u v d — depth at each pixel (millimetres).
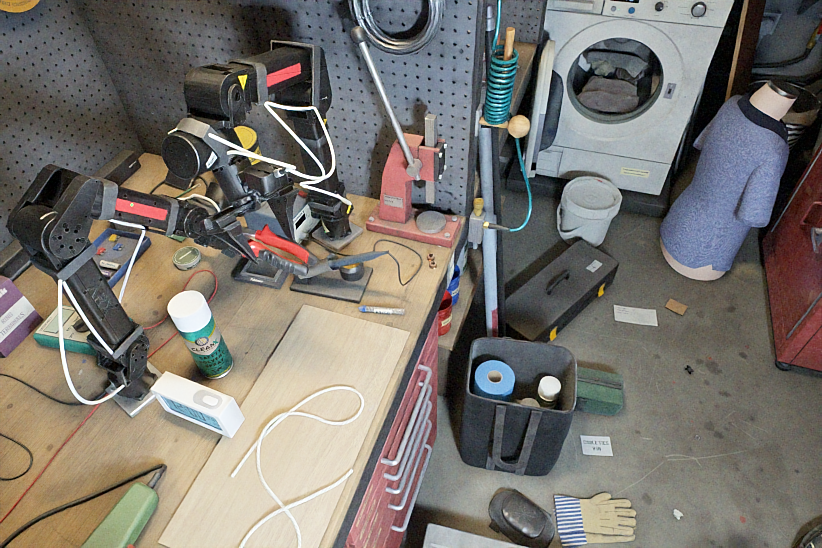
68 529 857
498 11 969
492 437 1692
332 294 1158
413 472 1361
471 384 1904
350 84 1173
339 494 879
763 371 2106
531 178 2843
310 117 997
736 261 2502
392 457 1228
